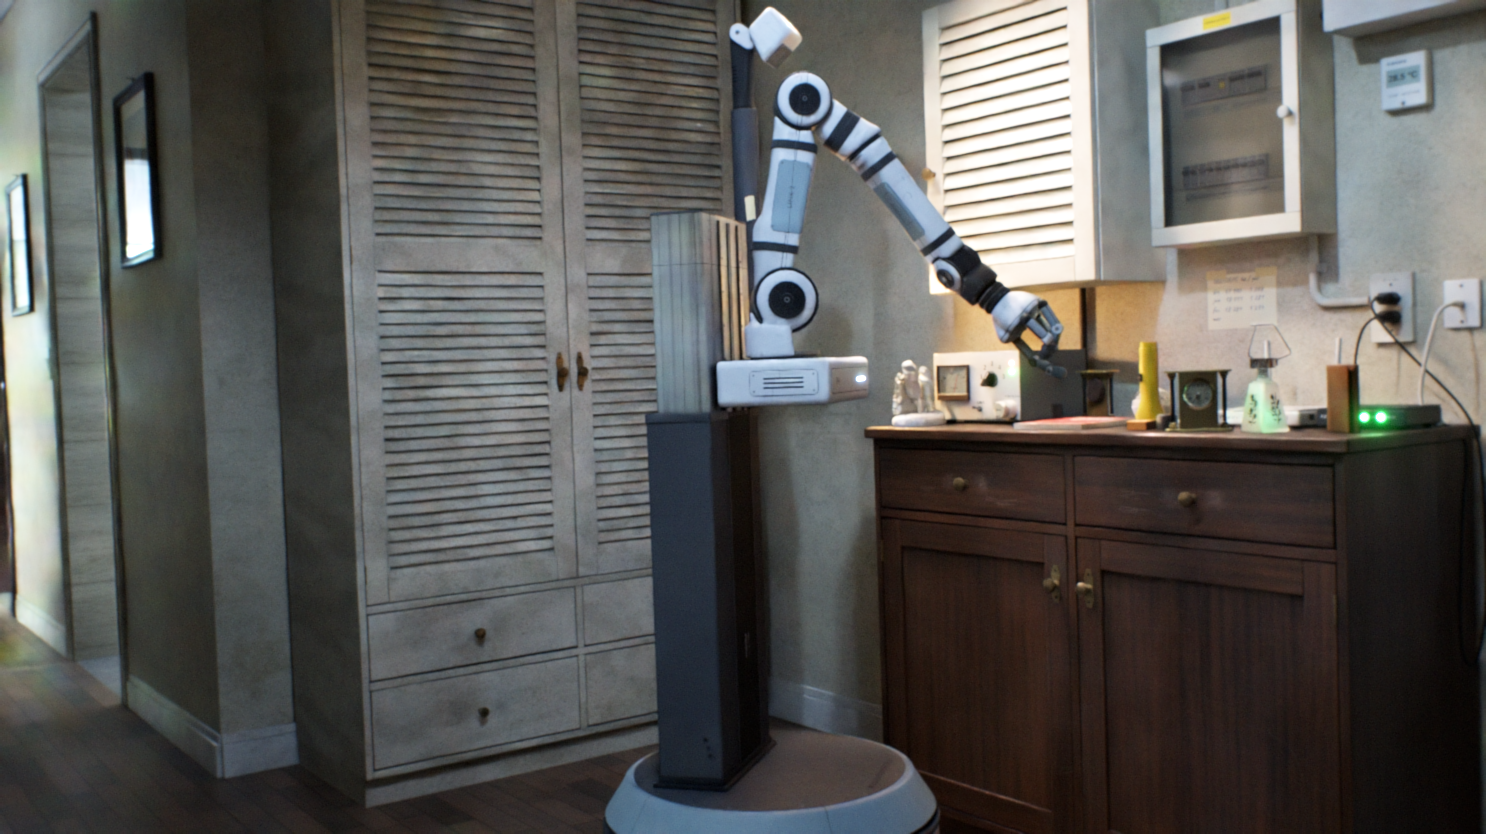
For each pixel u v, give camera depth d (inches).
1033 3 109.38
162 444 152.22
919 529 111.85
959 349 129.40
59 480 200.10
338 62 124.33
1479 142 90.04
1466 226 90.99
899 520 113.81
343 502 127.59
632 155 142.63
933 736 112.09
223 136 138.41
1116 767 97.06
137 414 161.21
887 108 135.80
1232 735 89.27
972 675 108.15
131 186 156.53
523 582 135.48
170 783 137.40
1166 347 110.61
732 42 105.47
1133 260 107.78
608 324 141.33
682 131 146.61
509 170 134.54
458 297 131.93
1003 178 112.31
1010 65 111.48
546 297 136.81
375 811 126.19
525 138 135.40
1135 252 107.91
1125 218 107.18
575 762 139.71
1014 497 103.27
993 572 105.78
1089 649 98.16
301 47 130.82
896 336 136.36
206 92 137.42
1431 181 92.71
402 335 128.14
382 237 127.24
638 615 143.21
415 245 128.76
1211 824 90.90
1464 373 91.56
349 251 125.05
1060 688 100.53
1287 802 86.27
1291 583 85.01
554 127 137.16
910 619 113.64
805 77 95.99
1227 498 88.39
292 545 140.24
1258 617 87.30
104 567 203.19
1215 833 90.68
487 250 133.03
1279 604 86.05
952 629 109.71
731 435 98.68
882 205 137.08
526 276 135.92
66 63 184.72
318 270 130.00
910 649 113.82
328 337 128.68
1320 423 90.24
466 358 131.89
